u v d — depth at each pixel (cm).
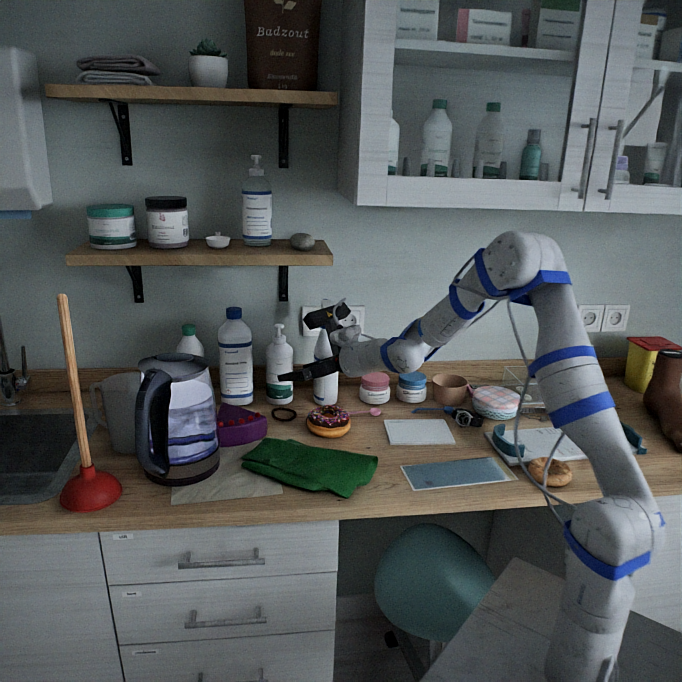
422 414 141.6
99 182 132.4
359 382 157.5
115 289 141.9
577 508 76.3
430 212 146.2
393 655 177.5
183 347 135.6
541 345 83.9
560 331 82.5
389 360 111.4
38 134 122.1
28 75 116.1
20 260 136.0
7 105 112.5
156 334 147.5
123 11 120.5
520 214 149.7
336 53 129.7
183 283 143.8
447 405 146.7
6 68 110.1
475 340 161.1
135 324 145.8
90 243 125.5
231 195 137.8
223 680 119.0
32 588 104.0
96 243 123.5
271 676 120.5
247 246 132.4
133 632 111.0
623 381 165.6
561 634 80.2
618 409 147.7
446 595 131.6
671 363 137.4
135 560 104.8
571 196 118.5
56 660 111.0
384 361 113.0
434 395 148.7
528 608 98.1
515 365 162.5
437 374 151.7
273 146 135.1
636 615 96.8
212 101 114.5
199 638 113.8
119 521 99.6
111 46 122.6
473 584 136.6
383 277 150.6
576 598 76.7
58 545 101.4
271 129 133.7
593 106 112.4
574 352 79.4
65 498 101.1
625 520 71.0
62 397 143.2
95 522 99.0
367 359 116.6
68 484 102.9
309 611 115.2
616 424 76.9
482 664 87.0
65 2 118.2
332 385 142.6
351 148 117.4
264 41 117.3
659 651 89.5
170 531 103.6
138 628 110.8
